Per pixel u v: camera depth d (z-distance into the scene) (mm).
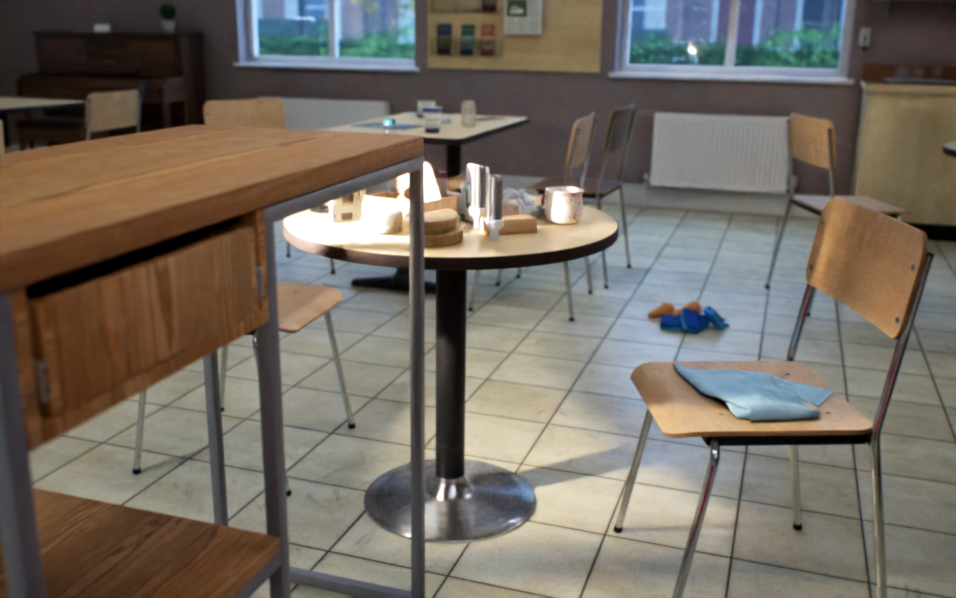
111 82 7182
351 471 2591
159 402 3049
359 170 1475
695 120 6261
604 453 2721
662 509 2406
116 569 1254
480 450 2731
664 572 2126
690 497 2470
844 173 6124
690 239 5551
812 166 6178
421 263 1775
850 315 4088
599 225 2189
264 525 2305
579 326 3889
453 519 2305
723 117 6196
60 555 1285
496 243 1991
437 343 2314
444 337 2293
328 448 2731
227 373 3312
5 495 848
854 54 5930
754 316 4056
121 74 7387
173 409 2995
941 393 3210
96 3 7676
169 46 7177
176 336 1051
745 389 1907
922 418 2998
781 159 6149
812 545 2246
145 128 7464
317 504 2409
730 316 4052
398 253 1891
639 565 2152
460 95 6851
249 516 2346
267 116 4727
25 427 852
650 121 6450
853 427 1803
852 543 2257
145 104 7407
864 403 3114
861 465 2666
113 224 939
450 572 2115
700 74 6373
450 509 2346
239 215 1204
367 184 1508
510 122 4607
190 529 1356
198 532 1348
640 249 5279
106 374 945
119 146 1521
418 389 1839
